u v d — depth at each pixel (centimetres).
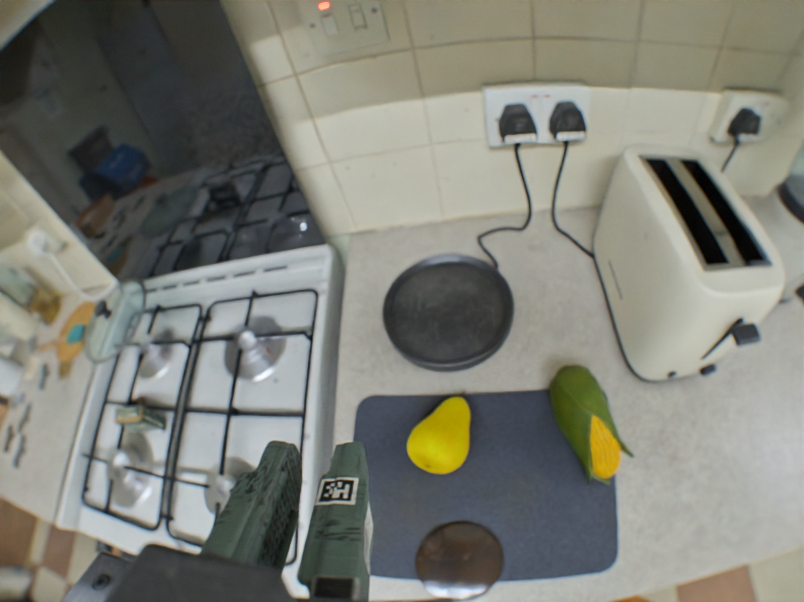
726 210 29.3
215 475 46.6
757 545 22.3
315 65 39.2
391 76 40.8
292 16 33.4
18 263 67.9
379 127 47.3
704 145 43.2
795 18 23.8
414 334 48.7
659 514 28.7
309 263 62.9
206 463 48.3
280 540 10.7
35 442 51.6
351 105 44.3
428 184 55.6
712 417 32.6
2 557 110.4
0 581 89.3
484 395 42.9
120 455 49.4
